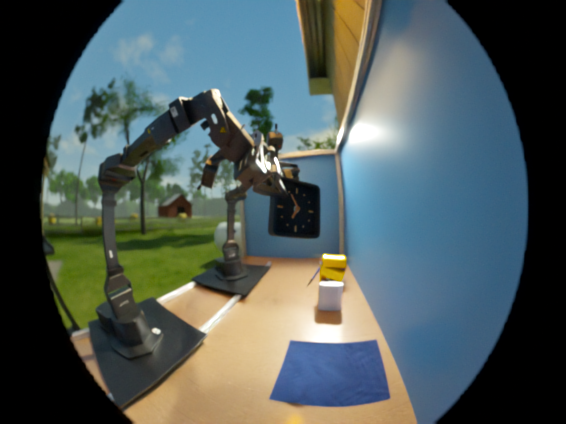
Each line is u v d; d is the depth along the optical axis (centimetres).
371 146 42.9
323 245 112.1
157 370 10.4
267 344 31.8
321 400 13.0
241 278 72.5
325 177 112.9
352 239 78.6
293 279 77.6
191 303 46.7
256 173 19.2
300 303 53.7
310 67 132.3
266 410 11.3
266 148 27.8
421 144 17.1
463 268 7.1
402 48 11.3
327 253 111.2
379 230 41.0
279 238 120.4
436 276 13.0
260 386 17.6
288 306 52.1
